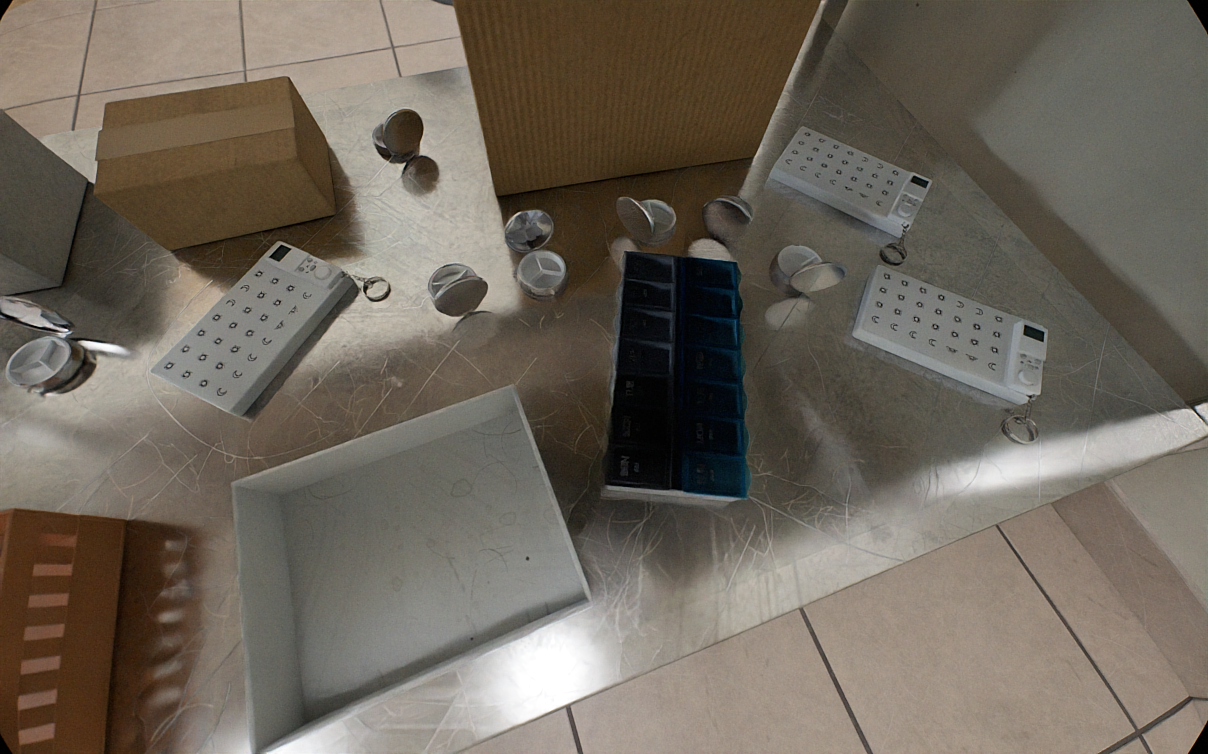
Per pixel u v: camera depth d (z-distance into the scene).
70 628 0.272
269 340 0.373
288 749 0.274
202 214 0.402
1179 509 0.480
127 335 0.386
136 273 0.412
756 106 0.440
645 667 0.298
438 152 0.490
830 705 0.493
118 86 0.866
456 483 0.341
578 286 0.422
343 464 0.328
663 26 0.351
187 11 0.972
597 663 0.298
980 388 0.390
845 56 0.587
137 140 0.385
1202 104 0.385
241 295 0.390
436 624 0.302
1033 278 0.445
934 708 0.495
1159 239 0.436
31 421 0.353
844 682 0.502
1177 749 0.485
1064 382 0.398
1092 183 0.470
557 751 0.468
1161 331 0.453
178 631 0.298
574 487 0.346
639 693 0.491
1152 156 0.425
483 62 0.342
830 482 0.354
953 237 0.464
